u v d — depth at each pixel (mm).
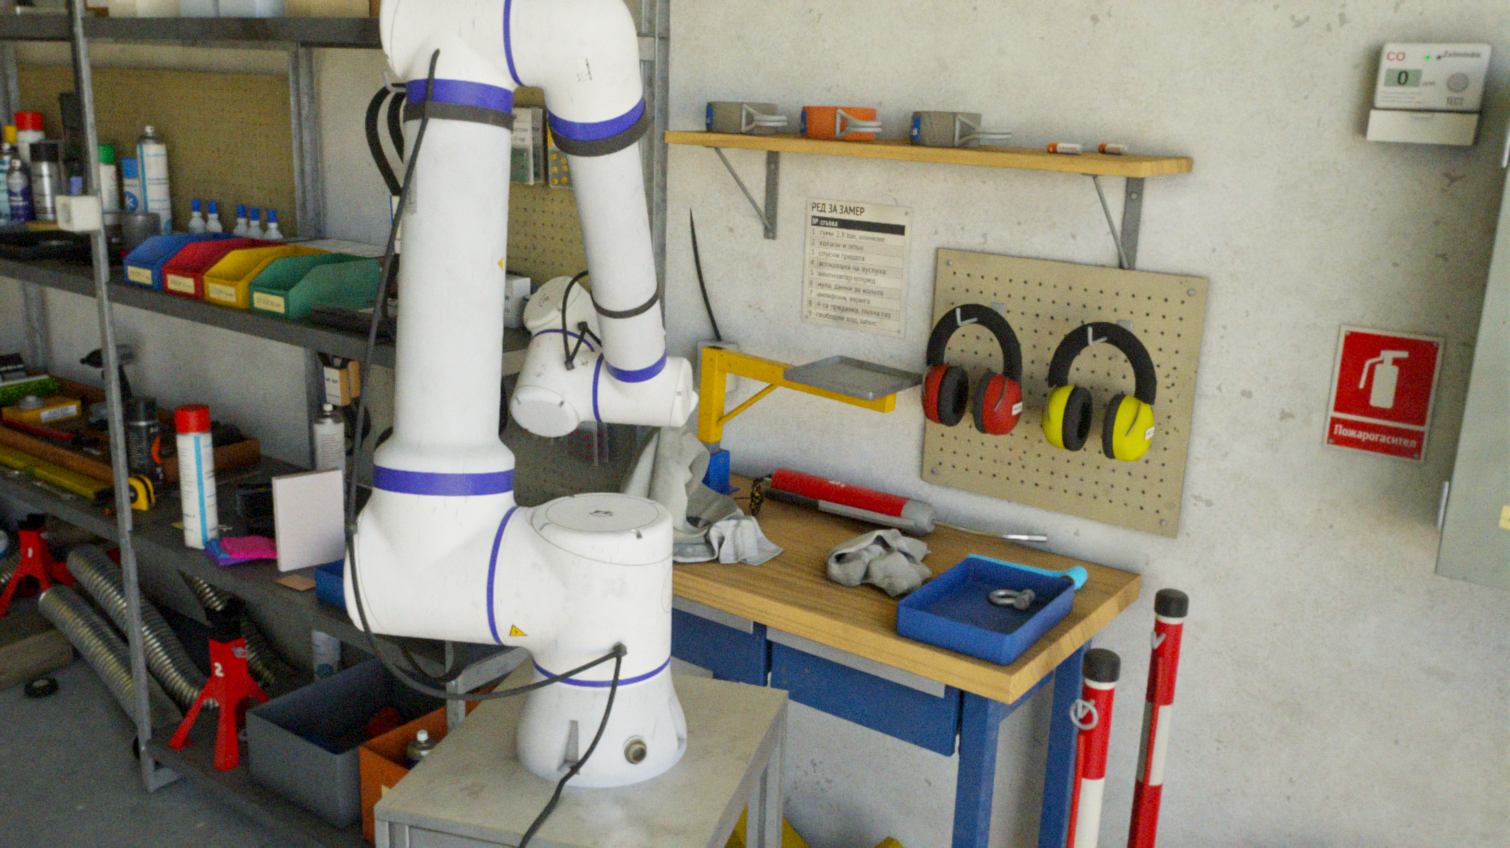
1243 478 1909
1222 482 1928
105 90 3411
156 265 2516
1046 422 1948
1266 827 1987
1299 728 1929
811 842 2544
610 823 1351
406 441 1424
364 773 2477
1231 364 1888
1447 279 1702
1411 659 1817
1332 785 1915
